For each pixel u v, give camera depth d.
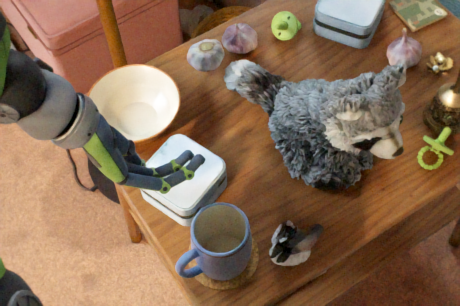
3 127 1.698
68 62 1.463
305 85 0.974
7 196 1.593
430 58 1.115
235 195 0.992
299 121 0.940
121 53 1.290
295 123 0.949
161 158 0.967
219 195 0.991
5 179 1.618
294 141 0.971
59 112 0.720
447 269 1.464
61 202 1.580
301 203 0.981
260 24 1.166
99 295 1.458
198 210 0.951
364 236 0.951
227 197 0.990
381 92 0.844
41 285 1.474
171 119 1.020
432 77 1.094
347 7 1.109
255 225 0.965
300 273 0.925
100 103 1.053
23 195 1.593
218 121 1.062
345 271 1.283
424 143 1.029
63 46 1.416
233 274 0.891
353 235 0.952
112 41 1.253
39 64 0.801
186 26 1.830
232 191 0.995
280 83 1.035
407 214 0.974
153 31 1.560
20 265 1.500
